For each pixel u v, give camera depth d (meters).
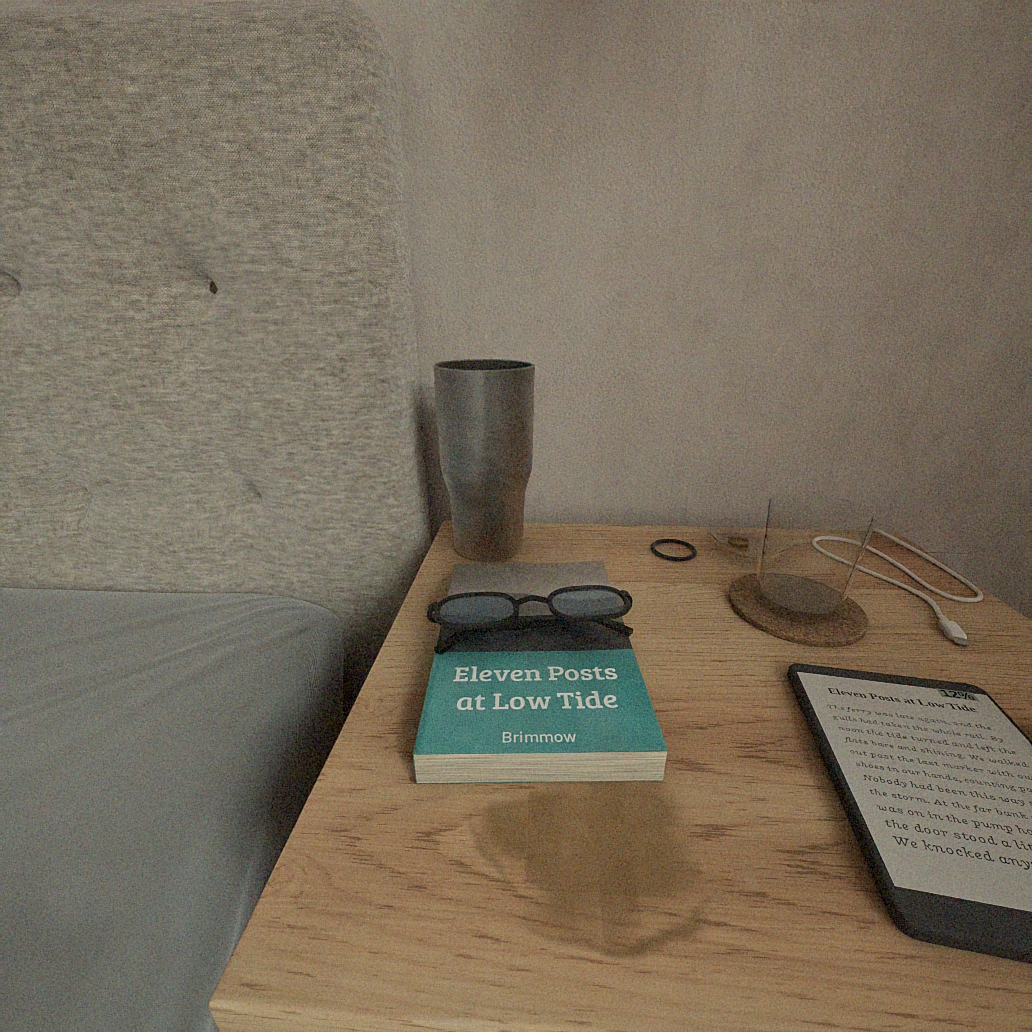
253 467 0.540
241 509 0.593
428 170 0.528
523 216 0.540
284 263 0.453
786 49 0.474
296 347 0.480
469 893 0.212
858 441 0.612
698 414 0.610
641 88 0.492
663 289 0.559
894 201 0.516
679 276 0.553
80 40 0.396
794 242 0.535
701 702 0.313
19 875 0.282
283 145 0.416
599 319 0.575
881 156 0.502
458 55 0.490
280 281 0.459
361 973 0.186
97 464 0.547
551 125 0.507
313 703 0.498
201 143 0.420
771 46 0.474
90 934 0.267
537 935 0.198
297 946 0.194
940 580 0.450
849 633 0.368
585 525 0.559
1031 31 0.460
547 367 0.599
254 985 0.183
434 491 0.668
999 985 0.183
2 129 0.423
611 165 0.517
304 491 0.539
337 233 0.439
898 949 0.193
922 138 0.495
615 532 0.543
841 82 0.482
